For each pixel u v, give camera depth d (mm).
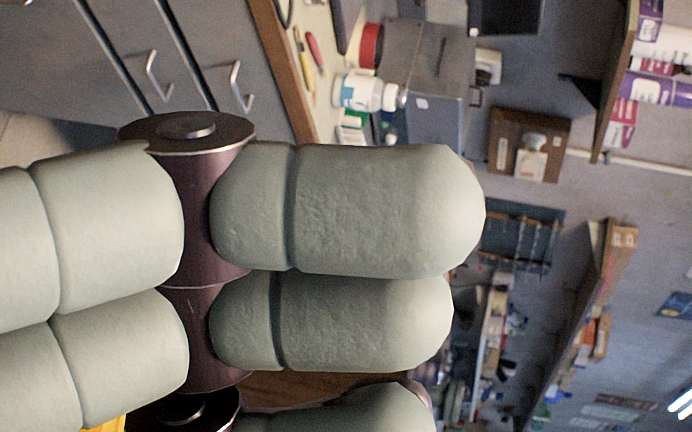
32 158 1935
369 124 1926
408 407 94
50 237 71
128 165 76
